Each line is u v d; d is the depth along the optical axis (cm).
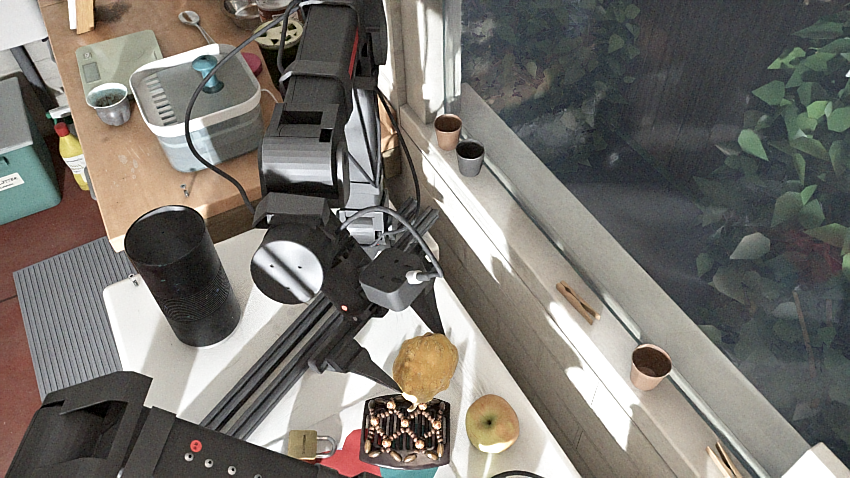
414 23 101.7
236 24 146.4
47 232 228.7
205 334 95.9
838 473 55.4
